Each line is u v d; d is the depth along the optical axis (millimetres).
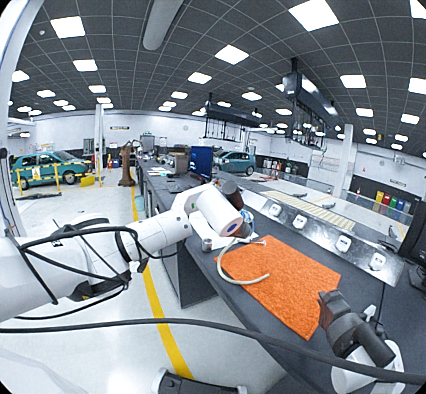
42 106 3724
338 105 3786
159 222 261
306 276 485
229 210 301
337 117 3599
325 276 472
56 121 5547
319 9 744
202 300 1285
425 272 259
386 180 6211
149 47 2049
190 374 607
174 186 1522
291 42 1740
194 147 1608
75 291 127
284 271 521
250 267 546
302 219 827
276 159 14924
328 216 1117
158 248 258
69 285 117
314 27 1143
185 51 2542
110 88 4241
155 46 2060
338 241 616
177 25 1623
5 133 605
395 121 2588
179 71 3591
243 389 437
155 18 1257
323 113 3103
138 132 8758
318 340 237
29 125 4028
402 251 383
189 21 1534
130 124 8303
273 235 798
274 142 14840
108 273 171
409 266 375
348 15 581
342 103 3508
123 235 226
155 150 3952
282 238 770
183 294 1113
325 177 10532
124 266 204
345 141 5472
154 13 1155
